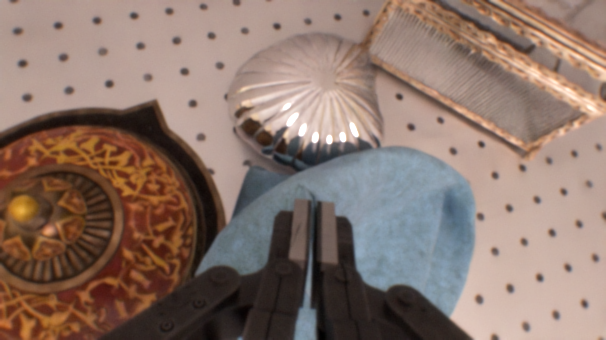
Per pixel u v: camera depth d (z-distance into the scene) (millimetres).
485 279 288
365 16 341
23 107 271
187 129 285
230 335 129
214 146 285
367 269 258
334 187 192
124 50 296
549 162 331
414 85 321
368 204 239
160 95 290
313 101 256
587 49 229
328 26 332
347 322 110
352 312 119
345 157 224
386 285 253
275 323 107
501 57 261
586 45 229
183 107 290
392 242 267
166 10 313
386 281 254
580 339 286
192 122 288
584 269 303
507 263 295
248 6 325
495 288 287
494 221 303
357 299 123
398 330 122
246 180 271
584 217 317
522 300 288
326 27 331
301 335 250
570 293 296
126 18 304
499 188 312
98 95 282
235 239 191
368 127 265
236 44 313
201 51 306
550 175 324
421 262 261
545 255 302
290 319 109
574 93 257
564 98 263
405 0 260
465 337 114
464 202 268
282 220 160
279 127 256
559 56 240
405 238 269
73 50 289
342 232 157
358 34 334
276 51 271
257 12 325
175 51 302
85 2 302
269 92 257
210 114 292
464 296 282
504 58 260
